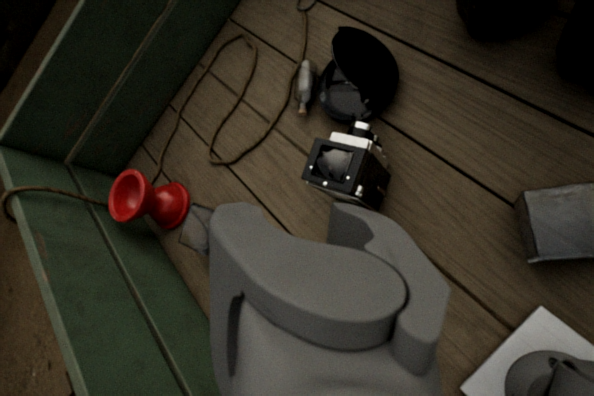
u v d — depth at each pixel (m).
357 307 0.093
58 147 0.718
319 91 0.592
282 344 0.093
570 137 0.427
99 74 0.680
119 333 0.475
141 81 0.745
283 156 0.632
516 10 0.431
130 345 0.471
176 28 0.723
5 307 2.117
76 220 0.612
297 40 0.675
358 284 0.104
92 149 0.770
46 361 1.804
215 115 0.742
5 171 0.599
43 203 0.591
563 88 0.442
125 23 0.654
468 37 0.515
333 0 0.653
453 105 0.504
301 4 0.689
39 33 2.732
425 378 0.089
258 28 0.734
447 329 0.448
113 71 0.694
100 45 0.649
